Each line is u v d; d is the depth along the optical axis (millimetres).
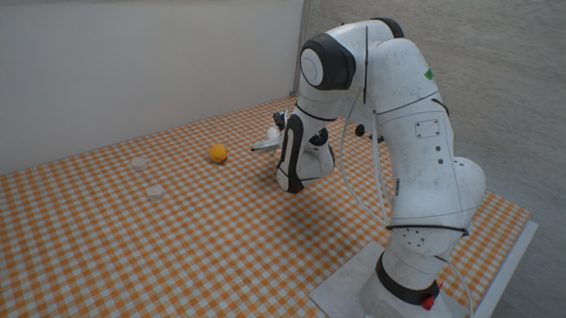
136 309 690
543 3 1059
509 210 1107
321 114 729
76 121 1081
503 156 1303
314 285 783
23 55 900
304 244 889
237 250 850
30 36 891
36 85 955
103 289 721
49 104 1002
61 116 1042
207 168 1141
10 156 997
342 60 529
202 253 830
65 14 921
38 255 778
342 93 715
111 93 1116
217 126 1407
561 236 1246
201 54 1284
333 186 1125
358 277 804
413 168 507
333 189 1110
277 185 1099
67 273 745
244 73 1484
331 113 736
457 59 1308
